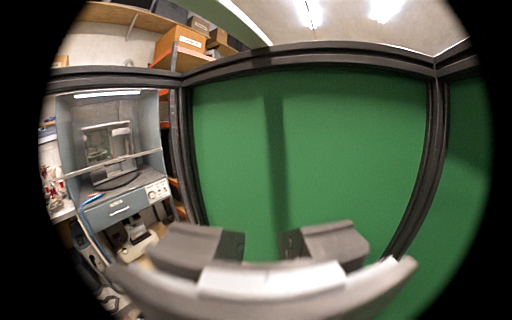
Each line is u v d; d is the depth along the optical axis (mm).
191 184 378
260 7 1555
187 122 365
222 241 50
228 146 338
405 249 164
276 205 316
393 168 202
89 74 100
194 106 364
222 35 1682
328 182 260
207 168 384
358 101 212
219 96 323
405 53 127
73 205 219
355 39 2147
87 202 319
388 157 204
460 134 80
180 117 339
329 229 51
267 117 286
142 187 685
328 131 244
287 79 255
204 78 284
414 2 524
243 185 342
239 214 370
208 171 385
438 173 128
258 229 355
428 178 140
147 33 910
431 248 91
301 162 275
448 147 112
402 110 178
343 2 1193
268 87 273
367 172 225
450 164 103
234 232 77
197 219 404
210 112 343
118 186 577
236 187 353
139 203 646
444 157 119
